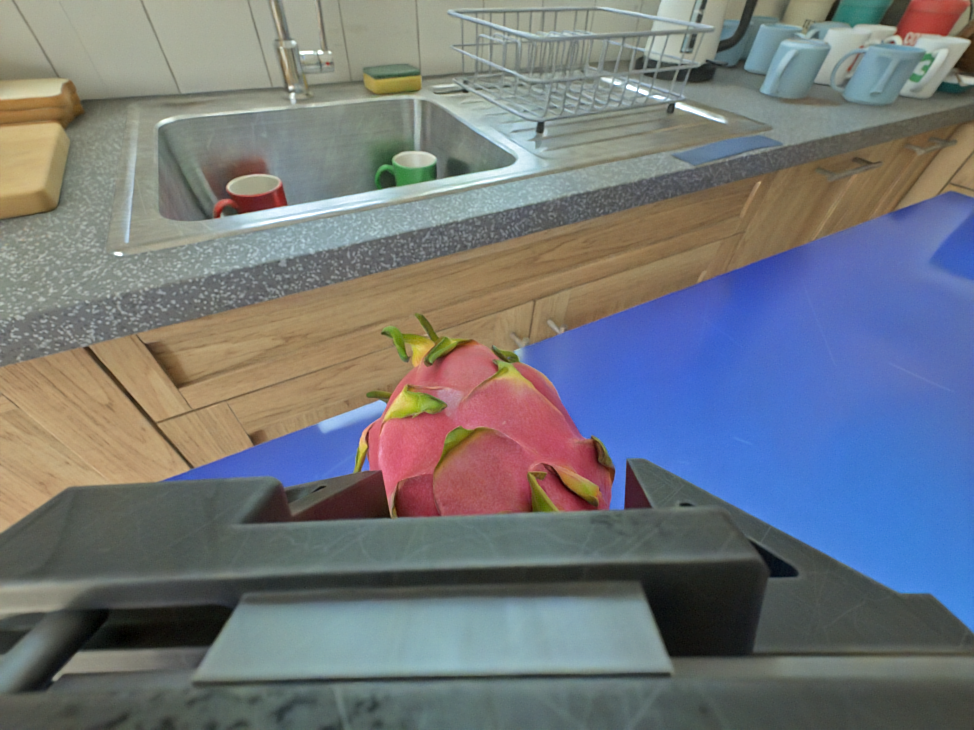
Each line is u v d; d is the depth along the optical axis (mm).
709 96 856
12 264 353
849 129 717
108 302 330
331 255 394
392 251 424
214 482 57
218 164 698
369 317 523
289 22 741
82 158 516
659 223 693
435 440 110
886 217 727
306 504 67
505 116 725
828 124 736
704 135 664
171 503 54
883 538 323
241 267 363
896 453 379
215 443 521
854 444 384
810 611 59
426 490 102
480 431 101
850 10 1084
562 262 636
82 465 461
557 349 461
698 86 917
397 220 433
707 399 417
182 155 655
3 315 307
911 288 571
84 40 644
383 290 507
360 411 391
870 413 411
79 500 56
